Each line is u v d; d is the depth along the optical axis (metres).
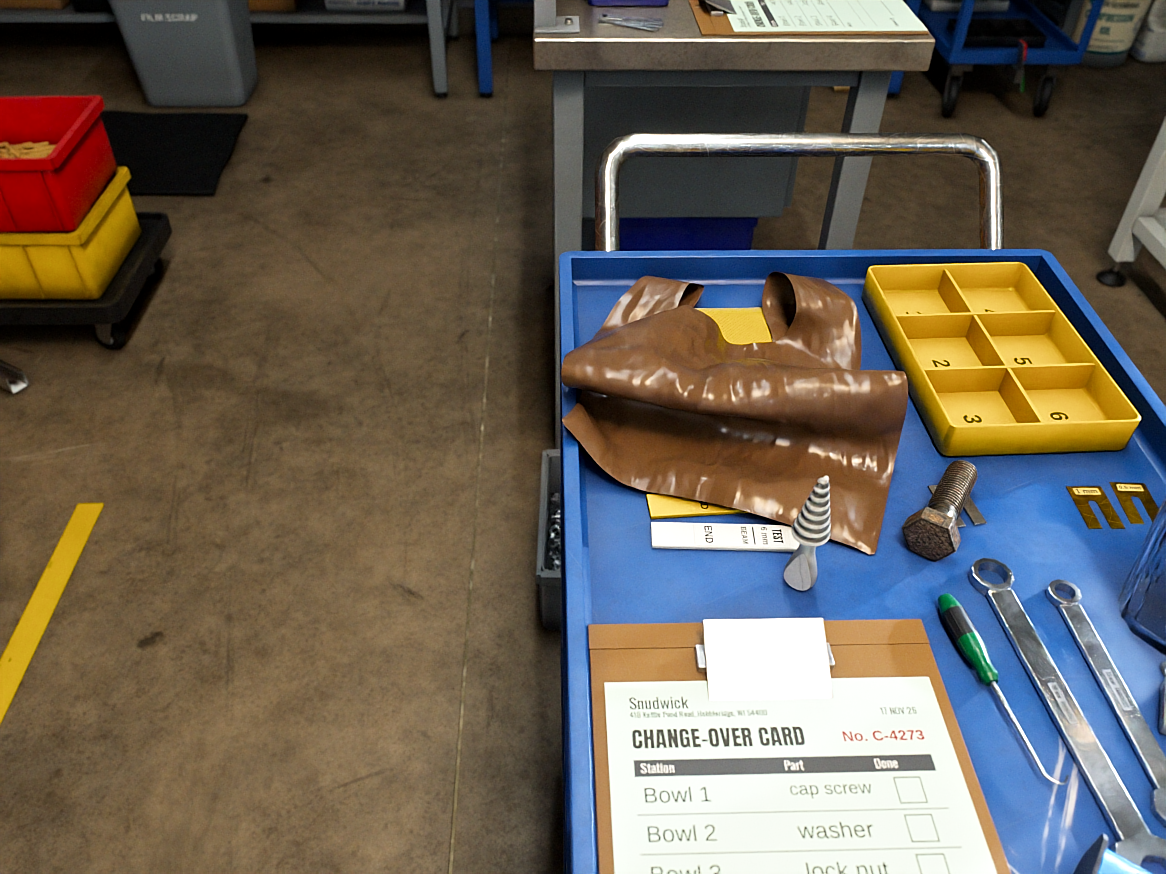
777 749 0.591
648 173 1.915
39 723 1.535
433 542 1.830
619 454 0.779
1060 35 3.267
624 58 1.343
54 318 2.133
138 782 1.463
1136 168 3.024
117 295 2.150
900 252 0.975
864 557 0.712
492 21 3.693
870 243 2.666
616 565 0.703
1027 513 0.747
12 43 3.687
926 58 1.355
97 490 1.921
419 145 3.082
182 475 1.955
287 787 1.460
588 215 1.973
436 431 2.064
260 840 1.399
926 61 1.358
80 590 1.734
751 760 0.585
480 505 1.903
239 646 1.649
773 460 0.785
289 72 3.510
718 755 0.587
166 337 2.302
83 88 3.381
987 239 0.994
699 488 0.743
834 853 0.543
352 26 3.782
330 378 2.194
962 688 0.629
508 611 1.711
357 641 1.659
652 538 0.718
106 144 2.216
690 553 0.712
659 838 0.548
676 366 0.765
